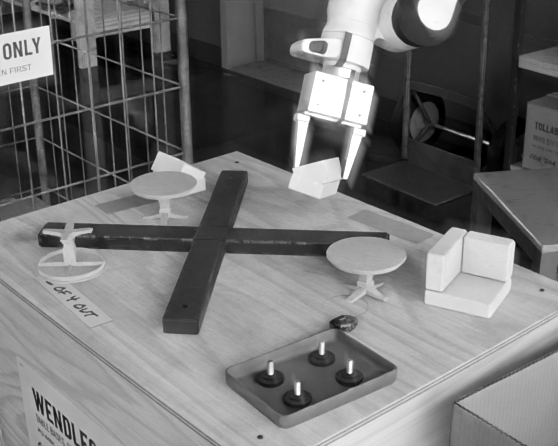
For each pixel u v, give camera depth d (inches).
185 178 67.31
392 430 48.43
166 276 59.76
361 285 56.90
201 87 179.33
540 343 55.42
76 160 146.01
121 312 55.78
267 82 181.54
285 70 187.95
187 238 62.36
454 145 149.29
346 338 51.54
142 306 56.39
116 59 198.89
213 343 52.58
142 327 54.22
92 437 56.37
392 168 140.11
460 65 144.57
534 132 121.54
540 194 83.64
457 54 144.44
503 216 82.21
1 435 68.95
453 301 54.89
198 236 62.56
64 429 59.41
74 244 60.53
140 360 51.11
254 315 55.26
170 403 47.51
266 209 68.75
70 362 55.73
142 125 160.21
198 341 52.79
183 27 75.93
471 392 47.84
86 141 153.65
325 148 148.82
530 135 122.16
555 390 52.13
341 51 63.18
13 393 64.73
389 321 54.37
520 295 56.73
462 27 142.23
